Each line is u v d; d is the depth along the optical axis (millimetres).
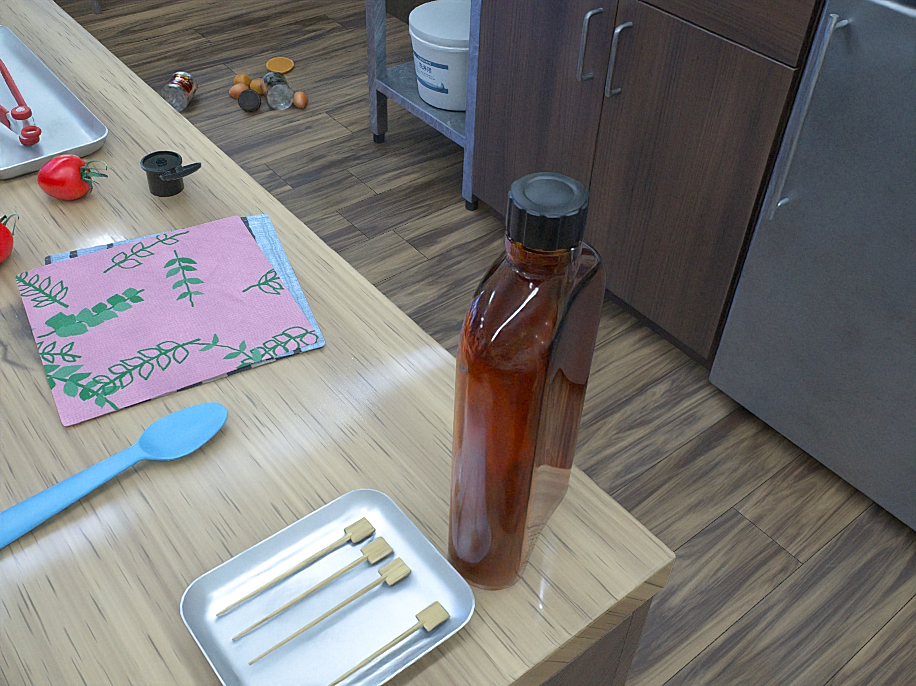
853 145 1352
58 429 532
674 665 1400
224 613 444
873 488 1584
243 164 2444
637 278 1869
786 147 1446
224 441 529
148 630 438
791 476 1691
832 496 1658
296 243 676
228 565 450
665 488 1660
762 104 1461
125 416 541
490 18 1908
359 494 486
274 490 504
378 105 2465
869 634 1451
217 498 498
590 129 1802
